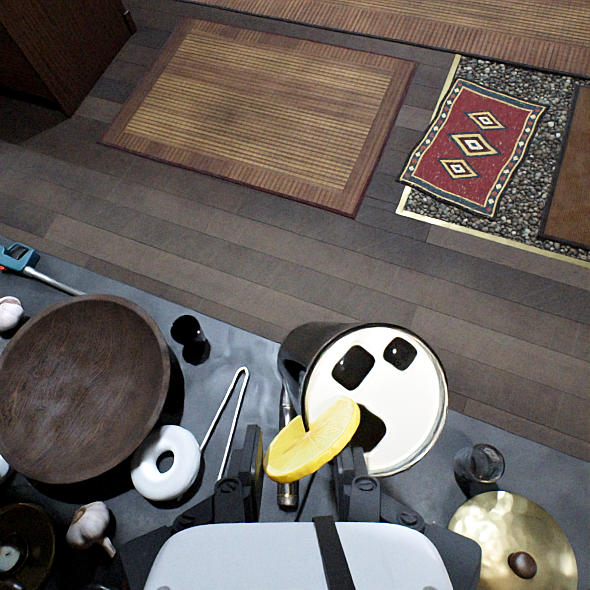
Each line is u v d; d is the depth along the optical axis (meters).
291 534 0.160
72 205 1.951
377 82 2.034
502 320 1.553
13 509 0.611
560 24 2.053
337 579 0.137
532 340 1.515
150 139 2.046
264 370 0.655
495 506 0.488
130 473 0.618
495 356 1.507
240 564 0.148
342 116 1.978
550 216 1.682
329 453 0.211
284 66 2.137
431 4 2.195
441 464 0.581
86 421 0.640
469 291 1.606
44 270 0.764
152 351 0.639
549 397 1.439
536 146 1.819
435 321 1.576
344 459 0.207
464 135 1.867
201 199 1.890
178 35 2.305
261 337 0.675
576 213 1.675
